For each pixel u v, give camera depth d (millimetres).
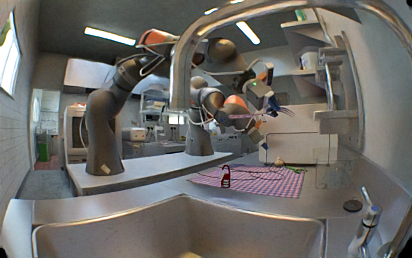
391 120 140
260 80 452
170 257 381
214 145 2630
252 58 3861
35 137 3119
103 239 238
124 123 4555
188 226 437
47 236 127
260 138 758
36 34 1424
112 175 684
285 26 755
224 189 499
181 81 150
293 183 477
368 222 84
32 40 1320
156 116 5237
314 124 672
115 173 700
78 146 1324
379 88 187
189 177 645
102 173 651
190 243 433
